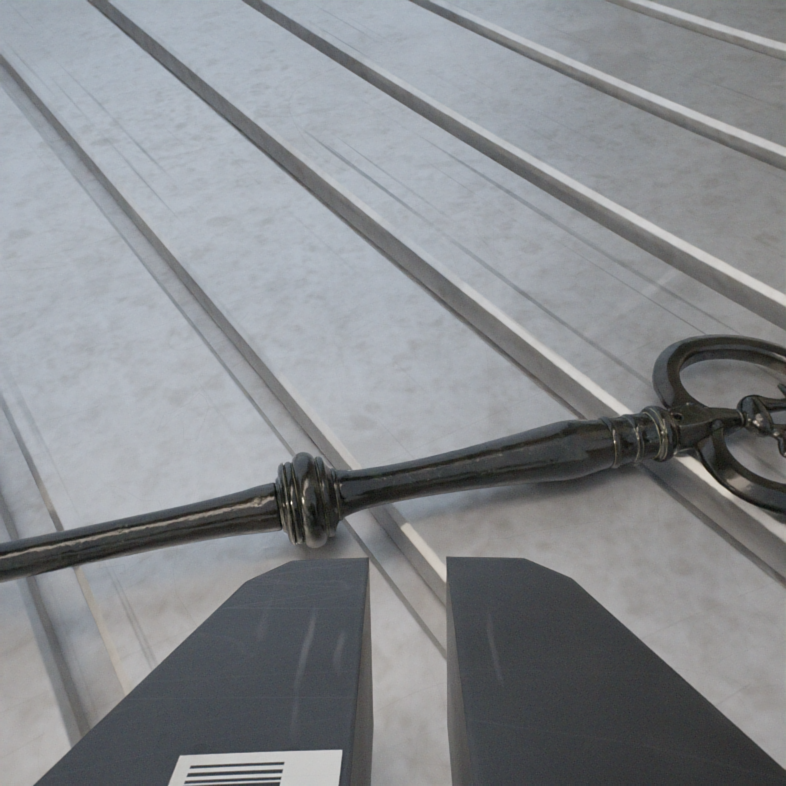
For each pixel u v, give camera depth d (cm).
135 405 18.7
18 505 18.3
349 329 20.1
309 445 19.0
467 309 21.4
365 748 8.7
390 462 16.8
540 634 8.3
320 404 18.3
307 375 19.0
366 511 17.4
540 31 32.4
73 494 16.9
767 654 13.4
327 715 7.2
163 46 34.3
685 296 20.1
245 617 8.8
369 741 9.5
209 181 25.9
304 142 27.4
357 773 7.3
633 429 15.6
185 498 16.6
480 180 24.8
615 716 7.2
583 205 24.3
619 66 29.6
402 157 26.2
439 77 30.2
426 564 15.4
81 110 30.1
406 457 16.9
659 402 17.6
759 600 14.1
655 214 22.7
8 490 18.7
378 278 21.6
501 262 21.7
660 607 14.1
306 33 35.1
